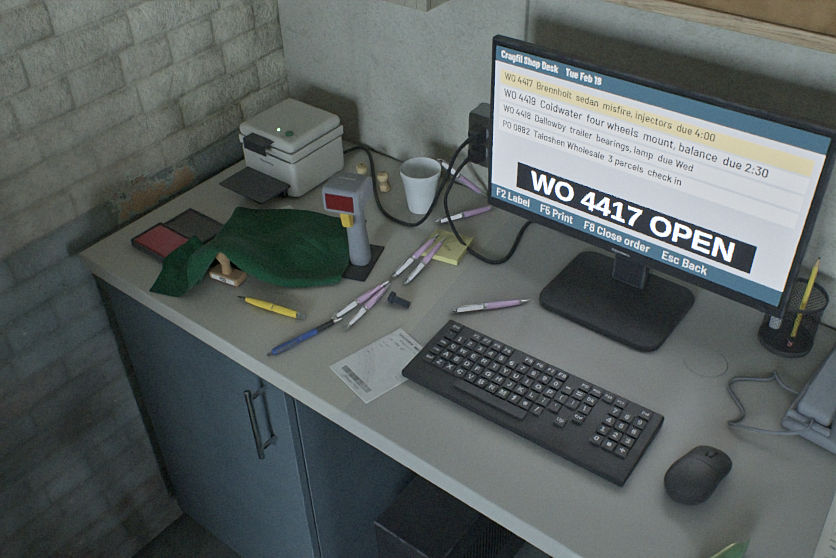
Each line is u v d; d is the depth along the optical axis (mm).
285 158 1629
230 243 1436
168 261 1509
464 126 1635
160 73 1624
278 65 1864
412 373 1277
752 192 1141
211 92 1737
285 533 1717
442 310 1408
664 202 1239
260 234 1568
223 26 1700
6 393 1614
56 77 1454
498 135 1374
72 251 1610
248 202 1682
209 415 1647
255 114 1862
